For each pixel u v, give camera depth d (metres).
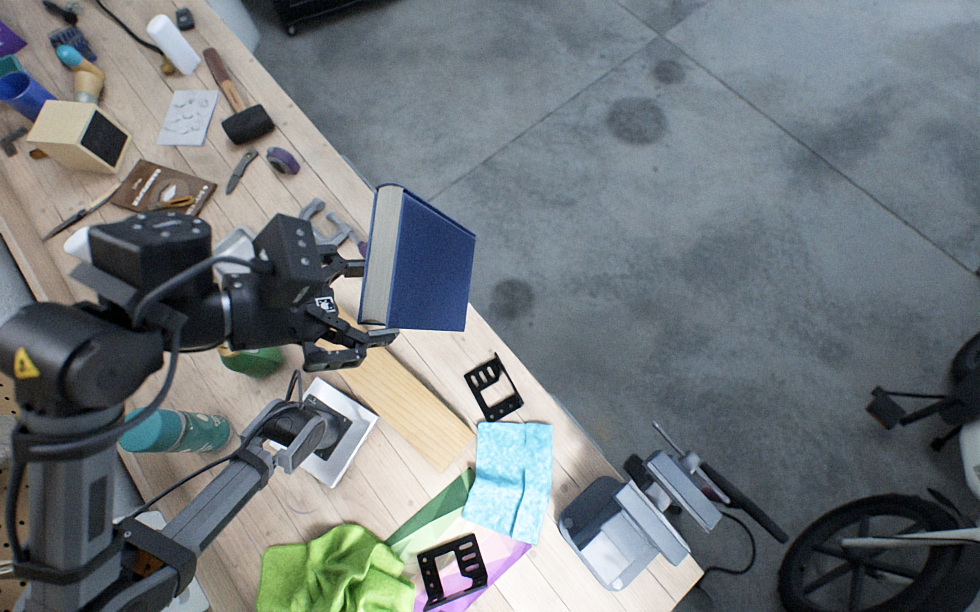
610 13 2.316
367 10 2.360
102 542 0.366
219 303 0.382
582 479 0.763
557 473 0.767
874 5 2.292
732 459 1.607
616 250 1.881
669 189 1.971
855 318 1.764
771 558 1.503
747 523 1.539
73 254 0.805
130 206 0.943
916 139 2.027
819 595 1.466
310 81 2.212
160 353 0.340
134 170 0.973
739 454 1.612
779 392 1.679
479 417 0.800
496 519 0.741
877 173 1.974
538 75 2.192
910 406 1.652
